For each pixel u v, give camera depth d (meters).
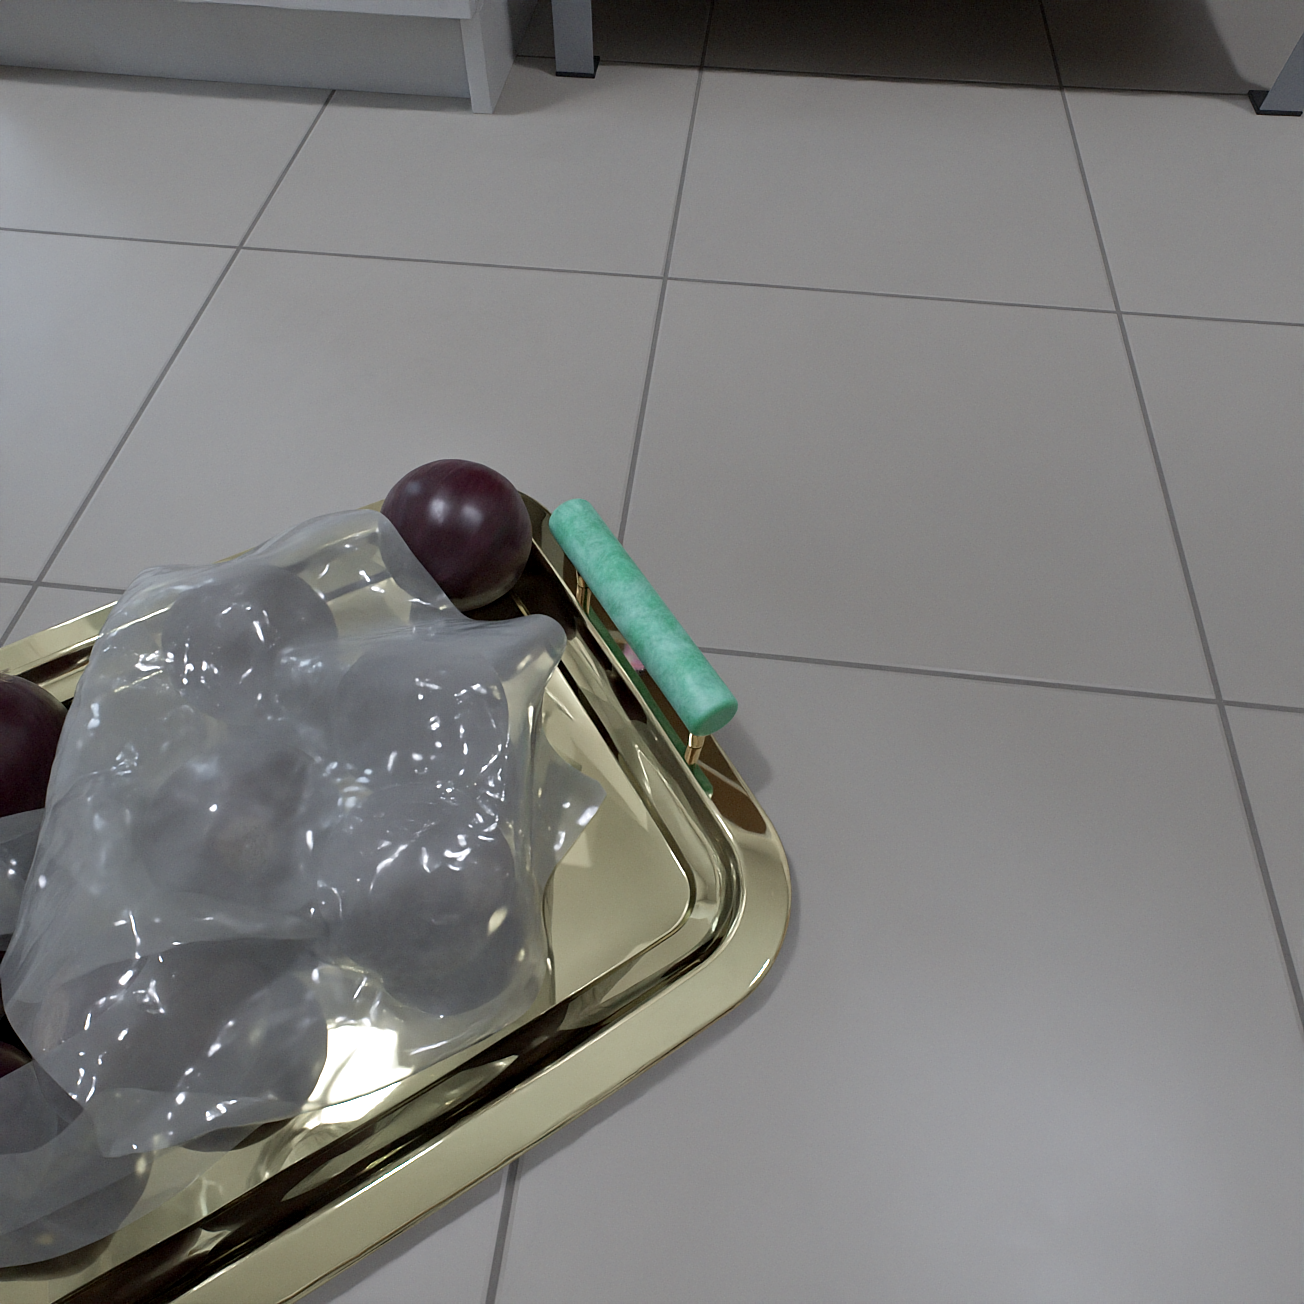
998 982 0.403
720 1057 0.386
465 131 0.789
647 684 0.464
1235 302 0.661
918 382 0.614
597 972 0.404
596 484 0.564
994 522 0.547
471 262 0.687
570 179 0.748
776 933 0.396
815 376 0.618
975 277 0.677
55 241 0.702
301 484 0.564
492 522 0.454
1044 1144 0.369
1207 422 0.594
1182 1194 0.360
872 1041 0.390
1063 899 0.423
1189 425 0.592
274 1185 0.355
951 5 0.918
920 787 0.454
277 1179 0.357
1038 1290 0.343
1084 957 0.409
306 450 0.580
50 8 0.801
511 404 0.603
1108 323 0.648
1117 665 0.492
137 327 0.646
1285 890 0.425
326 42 0.795
